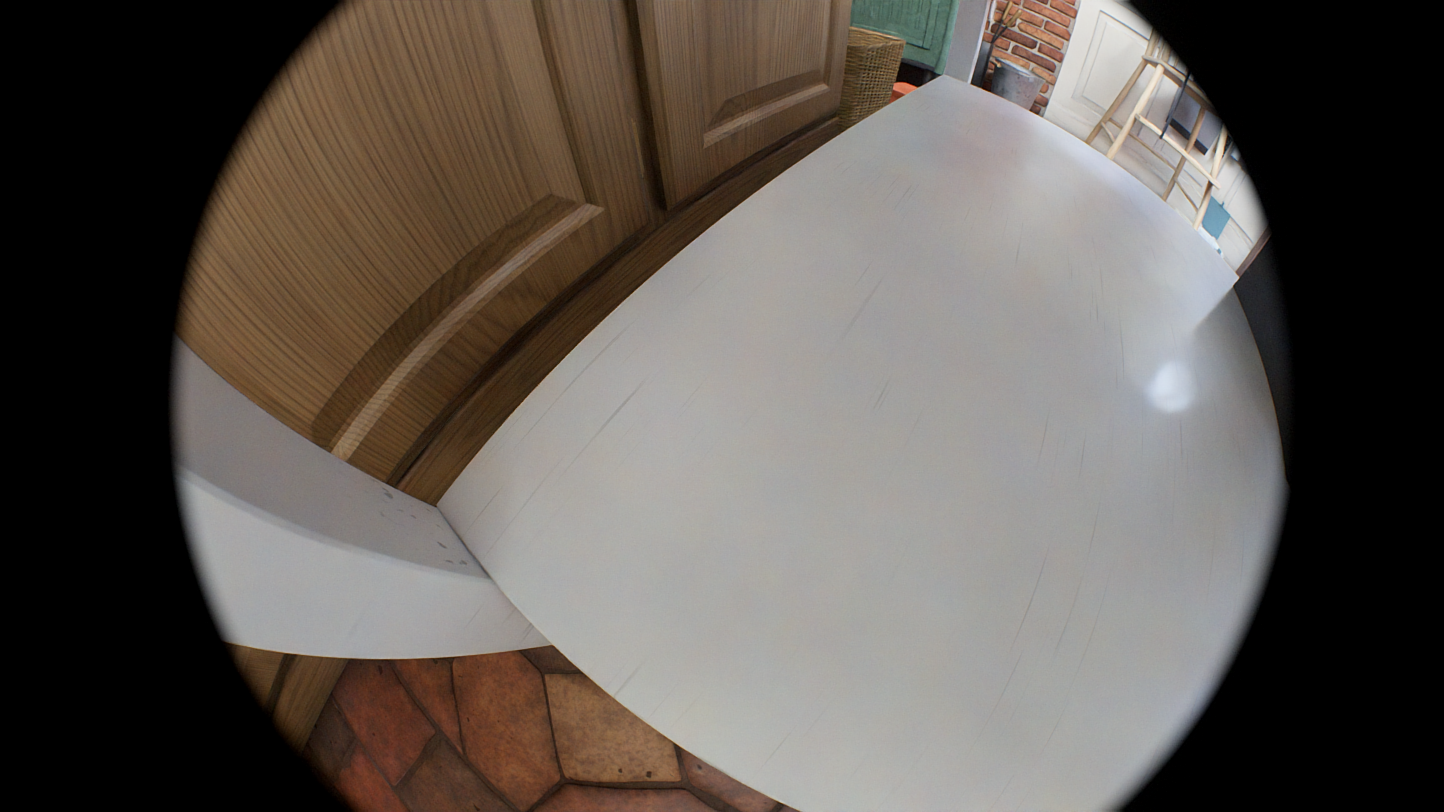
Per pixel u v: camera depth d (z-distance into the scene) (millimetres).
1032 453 144
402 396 235
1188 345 177
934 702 100
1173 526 116
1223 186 518
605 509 140
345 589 62
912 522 134
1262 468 114
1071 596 111
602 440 153
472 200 211
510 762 230
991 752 85
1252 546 89
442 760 216
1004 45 908
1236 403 148
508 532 134
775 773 92
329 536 56
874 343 173
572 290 372
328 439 189
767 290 190
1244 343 184
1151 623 95
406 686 255
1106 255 222
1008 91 943
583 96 226
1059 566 119
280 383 135
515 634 159
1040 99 998
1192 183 667
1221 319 199
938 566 125
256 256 91
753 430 154
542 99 208
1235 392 153
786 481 144
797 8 317
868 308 184
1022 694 95
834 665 111
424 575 90
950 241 213
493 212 232
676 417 158
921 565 126
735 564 130
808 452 149
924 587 122
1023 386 161
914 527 133
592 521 137
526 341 352
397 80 112
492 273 268
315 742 166
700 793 231
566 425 157
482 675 275
